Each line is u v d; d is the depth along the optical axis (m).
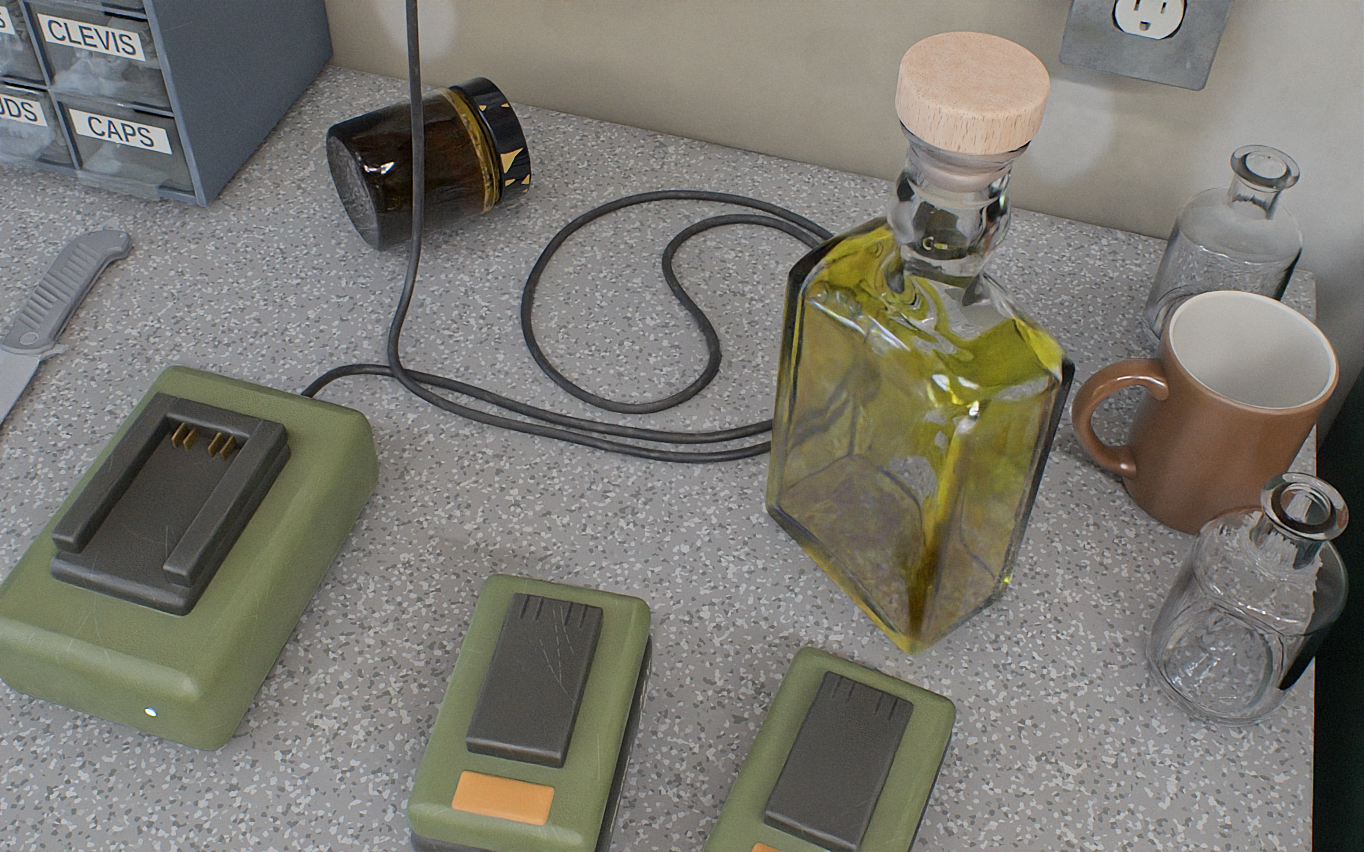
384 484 0.701
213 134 0.816
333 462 0.641
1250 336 0.688
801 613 0.658
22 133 0.840
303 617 0.647
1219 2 0.688
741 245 0.829
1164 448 0.669
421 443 0.720
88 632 0.573
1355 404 0.831
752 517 0.695
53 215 0.827
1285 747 0.618
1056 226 0.851
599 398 0.737
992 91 0.481
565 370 0.757
